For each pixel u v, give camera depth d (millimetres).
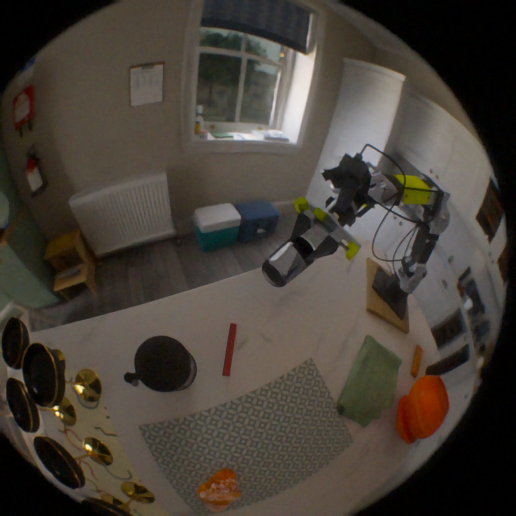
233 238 1690
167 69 604
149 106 781
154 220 1387
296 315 388
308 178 1882
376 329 363
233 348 328
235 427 226
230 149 1277
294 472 147
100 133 758
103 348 291
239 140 1221
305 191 2047
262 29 448
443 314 630
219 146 1222
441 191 134
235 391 278
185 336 339
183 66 612
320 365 312
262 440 208
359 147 1159
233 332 342
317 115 1206
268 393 271
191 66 633
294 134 1377
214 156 1293
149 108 793
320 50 552
